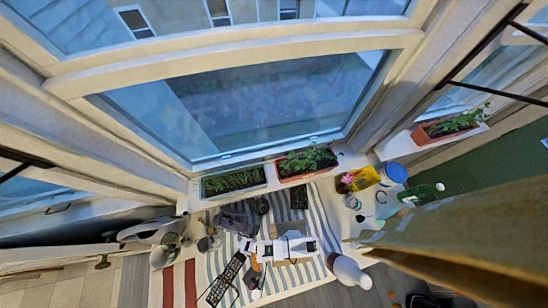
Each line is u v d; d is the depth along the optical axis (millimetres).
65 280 1165
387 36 301
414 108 483
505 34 264
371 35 293
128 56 240
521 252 76
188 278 563
